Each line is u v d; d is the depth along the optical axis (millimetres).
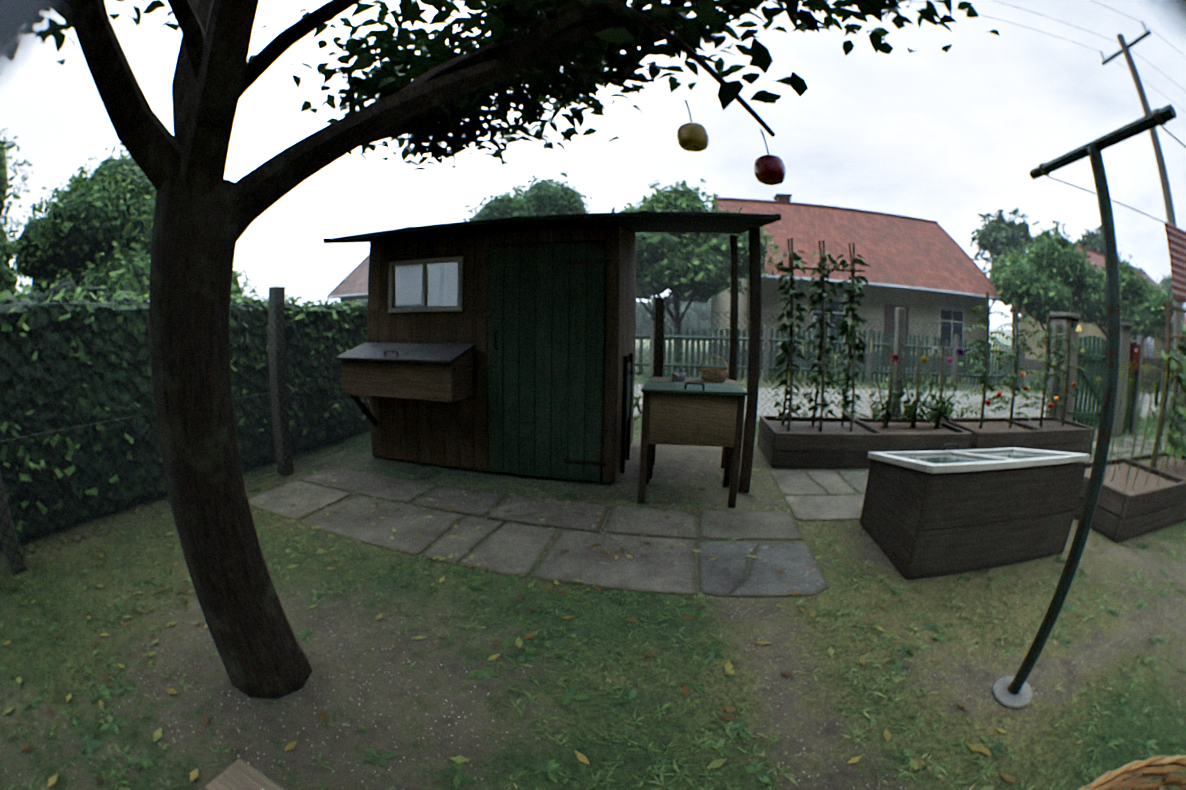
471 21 1279
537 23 1314
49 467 1328
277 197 1061
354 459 3550
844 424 3767
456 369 3055
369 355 3154
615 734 967
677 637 1427
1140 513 972
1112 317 551
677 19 832
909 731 718
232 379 2827
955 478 1451
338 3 842
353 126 1114
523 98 1891
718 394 2613
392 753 834
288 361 3417
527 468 3264
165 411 853
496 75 1293
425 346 3291
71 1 359
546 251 3105
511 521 2514
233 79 694
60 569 1056
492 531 2367
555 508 2717
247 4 576
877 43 1188
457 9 1676
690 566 1959
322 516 2359
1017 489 1347
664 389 2704
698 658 1292
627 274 3506
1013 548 1350
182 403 870
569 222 2913
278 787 364
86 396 1627
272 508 2358
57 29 508
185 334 860
